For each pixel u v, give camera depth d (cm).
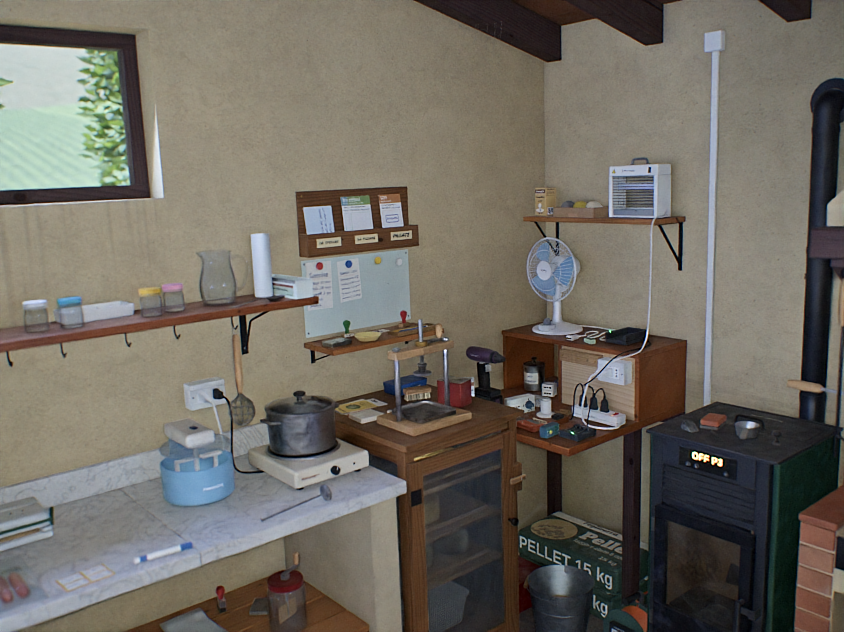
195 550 199.1
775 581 238.4
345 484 239.1
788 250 273.9
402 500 248.2
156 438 250.4
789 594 246.2
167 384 250.7
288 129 268.3
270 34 260.1
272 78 262.3
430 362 321.8
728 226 289.7
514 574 280.9
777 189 273.8
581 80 330.7
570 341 314.5
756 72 273.4
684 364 310.0
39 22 218.3
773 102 270.4
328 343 271.9
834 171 252.6
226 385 264.2
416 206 307.9
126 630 250.9
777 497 233.4
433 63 305.4
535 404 318.9
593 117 328.7
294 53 266.5
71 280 228.4
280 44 262.8
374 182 293.7
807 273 261.7
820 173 253.2
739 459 239.3
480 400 287.0
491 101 327.3
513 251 345.7
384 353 305.8
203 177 250.8
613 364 292.7
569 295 352.4
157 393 248.9
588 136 332.1
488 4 306.7
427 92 305.1
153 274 243.8
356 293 293.5
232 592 269.2
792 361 278.4
